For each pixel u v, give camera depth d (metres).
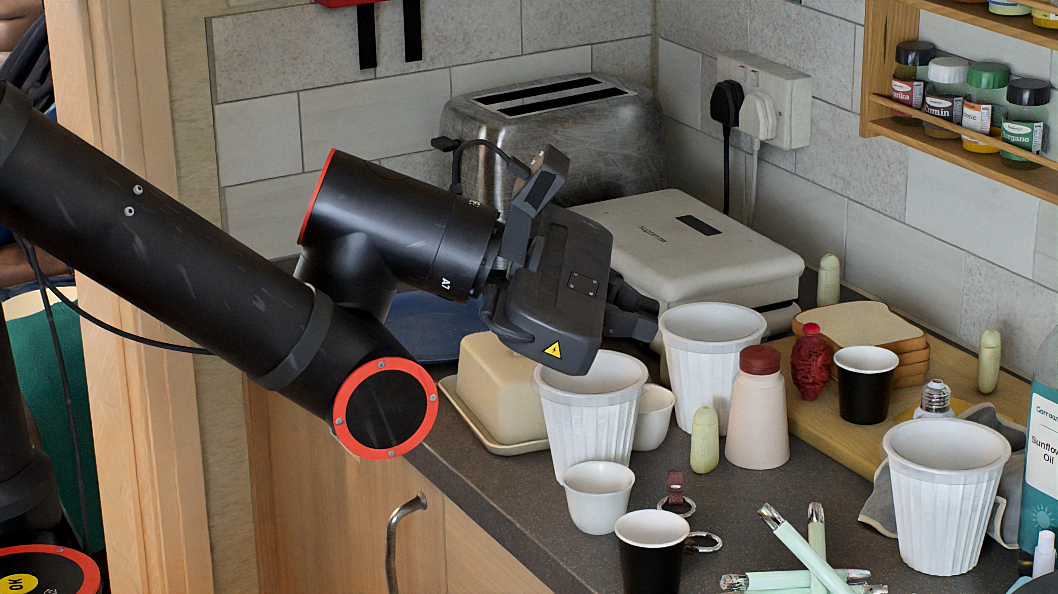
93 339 2.471
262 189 2.307
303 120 2.304
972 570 1.636
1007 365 2.019
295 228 2.345
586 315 1.436
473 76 2.398
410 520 2.036
